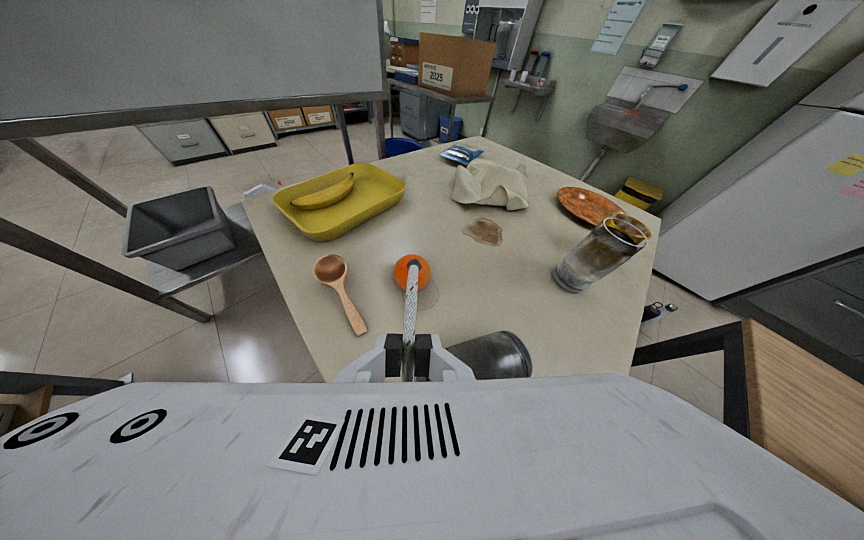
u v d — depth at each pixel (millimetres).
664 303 1267
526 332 292
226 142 1872
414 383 66
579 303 337
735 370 324
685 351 456
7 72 319
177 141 1647
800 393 280
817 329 1011
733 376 319
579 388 66
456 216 463
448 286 333
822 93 869
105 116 412
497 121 2331
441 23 2211
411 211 457
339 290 278
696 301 1310
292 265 326
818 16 827
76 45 347
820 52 905
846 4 776
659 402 60
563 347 282
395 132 2863
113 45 372
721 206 1046
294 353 857
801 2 838
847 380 301
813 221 857
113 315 864
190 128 1655
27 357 723
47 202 1284
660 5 1170
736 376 316
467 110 2542
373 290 313
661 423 54
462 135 2790
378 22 648
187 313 815
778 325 1149
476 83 1223
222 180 1660
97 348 773
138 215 776
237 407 51
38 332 782
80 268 528
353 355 248
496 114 2297
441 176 586
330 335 260
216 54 468
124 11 359
